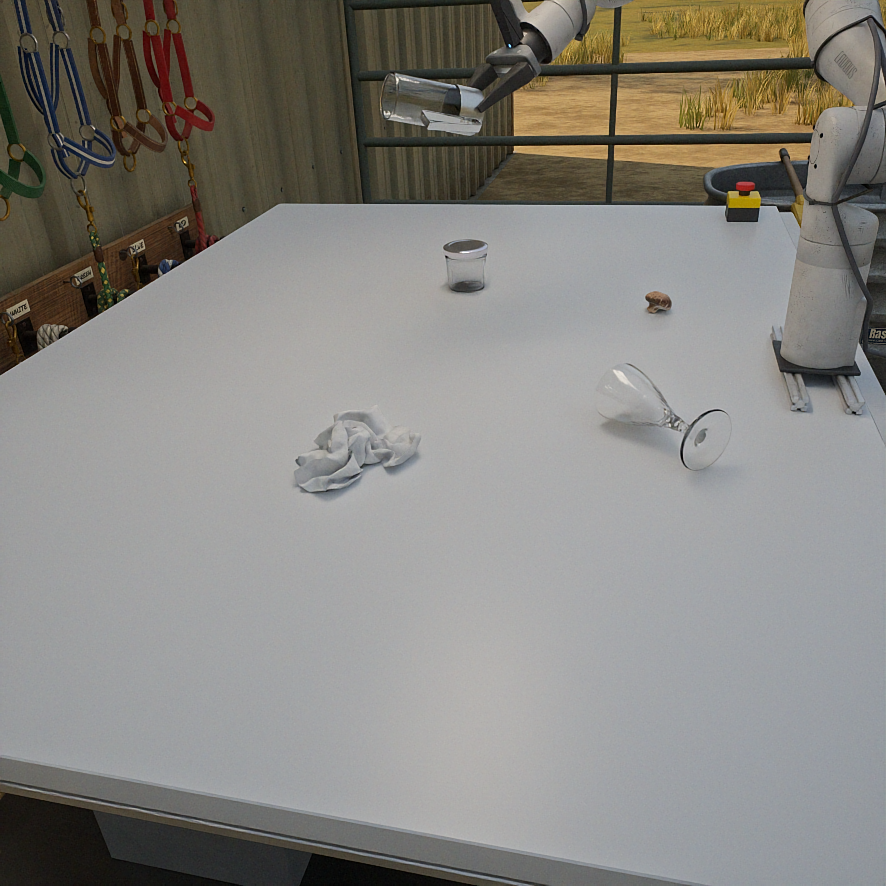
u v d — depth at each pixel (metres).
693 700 0.665
